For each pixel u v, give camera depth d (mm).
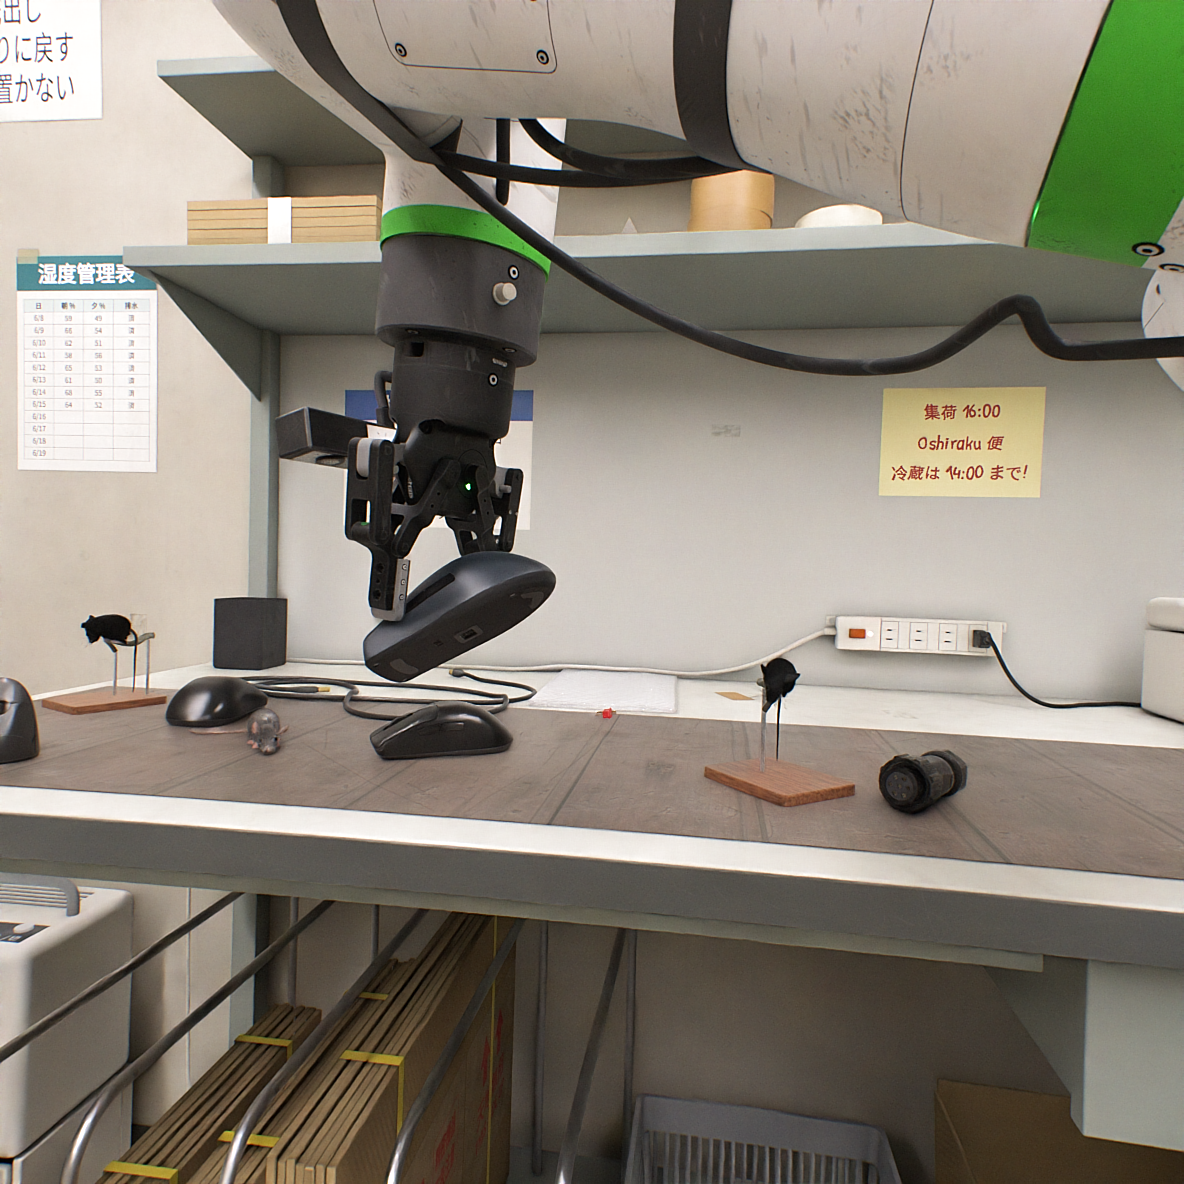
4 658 1346
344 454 494
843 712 918
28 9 1304
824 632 1109
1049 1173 892
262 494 1217
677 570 1154
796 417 1124
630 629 1167
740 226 909
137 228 1289
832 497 1119
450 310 442
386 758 632
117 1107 1237
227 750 649
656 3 259
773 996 1172
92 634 821
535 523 1184
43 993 1089
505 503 543
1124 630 1069
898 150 242
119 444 1303
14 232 1321
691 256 872
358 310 1098
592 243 882
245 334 1169
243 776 574
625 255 877
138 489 1302
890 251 846
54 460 1321
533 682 1075
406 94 343
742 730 790
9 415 1332
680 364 1146
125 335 1296
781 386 1126
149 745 660
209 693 747
